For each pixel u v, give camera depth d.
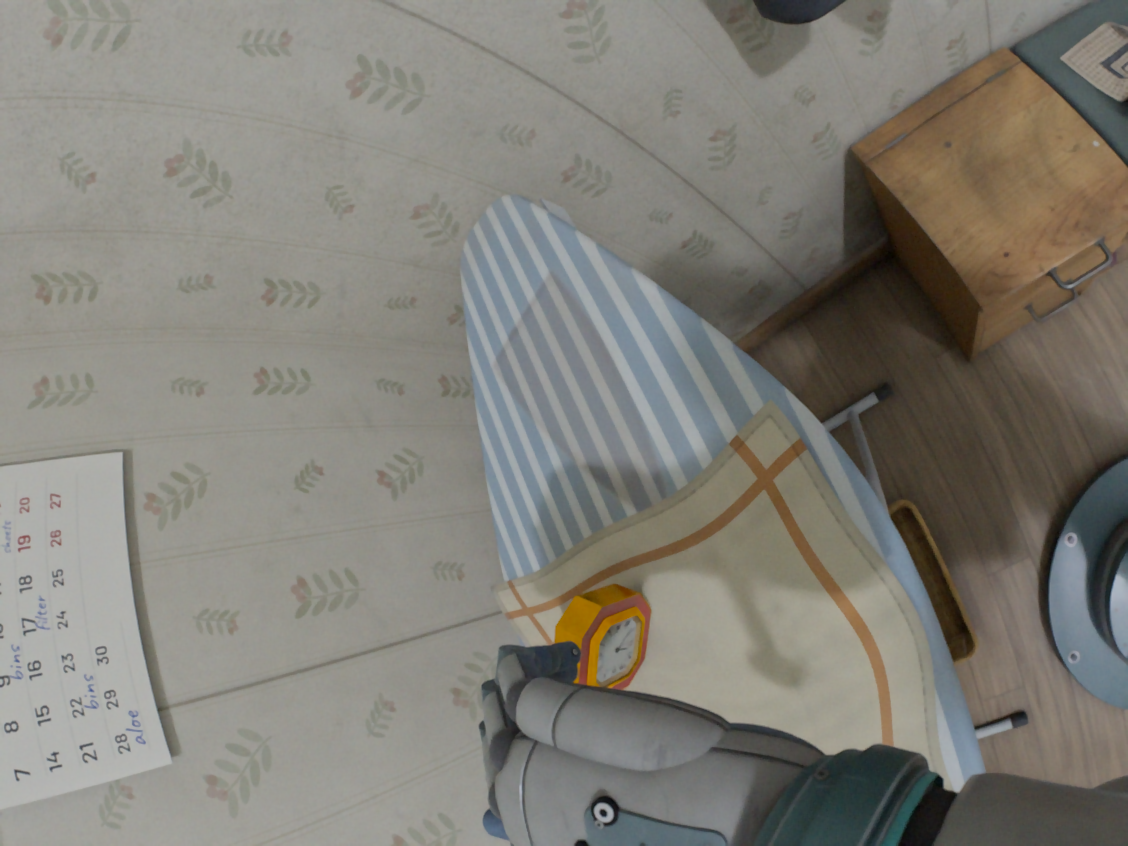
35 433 0.249
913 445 0.914
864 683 0.259
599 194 0.515
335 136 0.303
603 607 0.308
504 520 0.451
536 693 0.136
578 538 0.393
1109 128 0.266
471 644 0.526
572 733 0.126
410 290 0.542
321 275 0.447
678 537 0.331
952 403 0.844
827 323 0.991
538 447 0.409
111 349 0.328
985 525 0.832
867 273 0.906
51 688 0.207
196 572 0.345
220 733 0.308
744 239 0.704
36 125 0.110
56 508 0.250
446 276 0.549
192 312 0.382
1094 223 0.332
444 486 0.591
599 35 0.302
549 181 0.468
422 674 0.470
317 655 0.401
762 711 0.305
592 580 0.388
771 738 0.112
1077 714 0.704
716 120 0.445
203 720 0.302
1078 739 0.698
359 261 0.458
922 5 0.281
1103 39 0.204
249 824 0.291
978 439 0.819
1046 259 0.391
